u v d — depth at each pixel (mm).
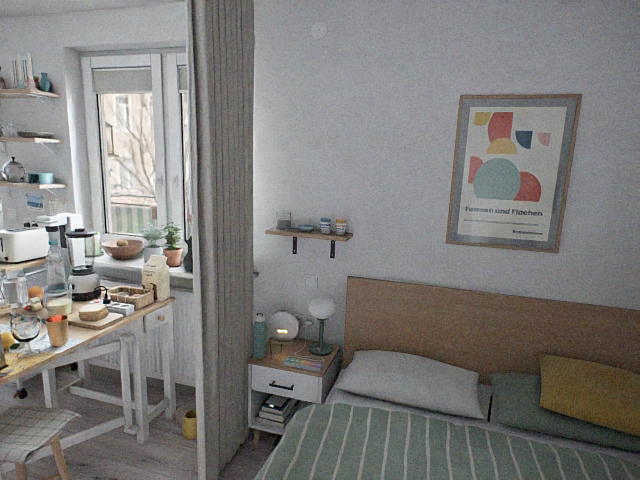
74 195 2735
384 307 2173
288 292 2391
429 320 2114
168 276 2291
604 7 1723
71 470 2037
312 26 2085
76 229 2182
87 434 2035
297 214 2290
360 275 2244
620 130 1781
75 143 2705
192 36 1523
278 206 2316
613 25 1724
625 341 1864
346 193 2187
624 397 1587
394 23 1973
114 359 2712
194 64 1589
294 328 2273
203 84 1580
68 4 2369
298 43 2124
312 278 2322
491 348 2046
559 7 1769
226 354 1950
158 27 2342
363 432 1516
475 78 1911
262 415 2180
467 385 1879
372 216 2167
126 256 2554
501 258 2015
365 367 1966
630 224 1831
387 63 2013
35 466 2054
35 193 2833
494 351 2044
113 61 2582
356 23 2023
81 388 2485
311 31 2091
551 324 1944
